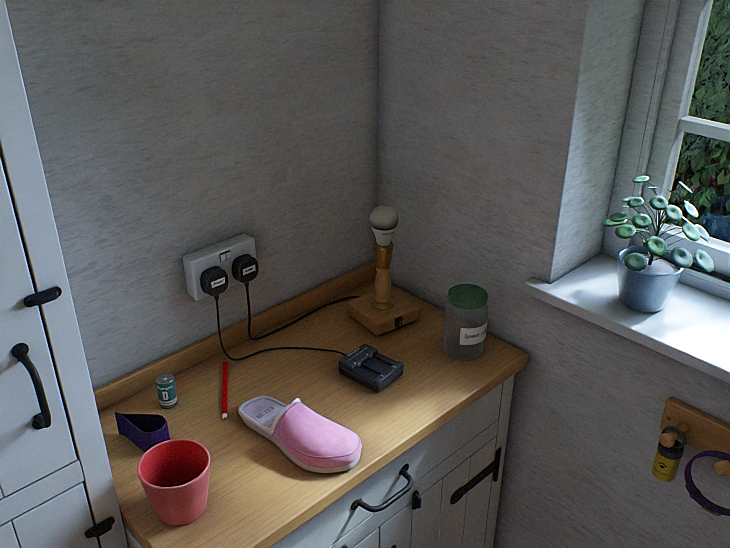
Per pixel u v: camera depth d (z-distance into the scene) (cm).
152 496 108.7
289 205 153.3
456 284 162.6
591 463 151.5
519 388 159.3
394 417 134.8
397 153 162.1
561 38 123.8
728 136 130.3
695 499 126.1
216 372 146.6
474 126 143.8
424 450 140.2
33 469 100.4
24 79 107.5
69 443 103.0
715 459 129.8
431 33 143.7
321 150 154.1
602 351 139.8
